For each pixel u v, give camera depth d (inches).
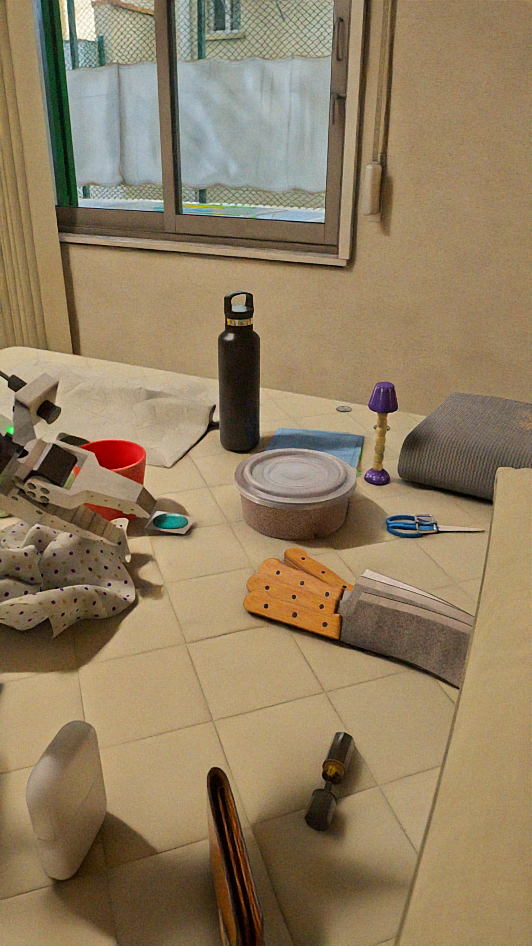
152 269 103.73
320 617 29.28
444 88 76.64
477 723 13.99
